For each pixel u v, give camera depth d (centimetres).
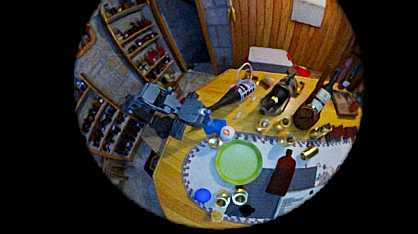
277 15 69.2
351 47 32.7
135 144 94.7
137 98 16.7
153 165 81.0
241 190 19.3
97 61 51.5
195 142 40.0
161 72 149.4
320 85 27.1
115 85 83.4
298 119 32.4
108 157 46.2
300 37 74.6
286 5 56.5
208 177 27.7
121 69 89.9
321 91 27.6
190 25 186.9
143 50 120.0
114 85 81.8
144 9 87.5
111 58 71.3
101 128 51.0
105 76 66.8
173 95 20.7
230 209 15.4
